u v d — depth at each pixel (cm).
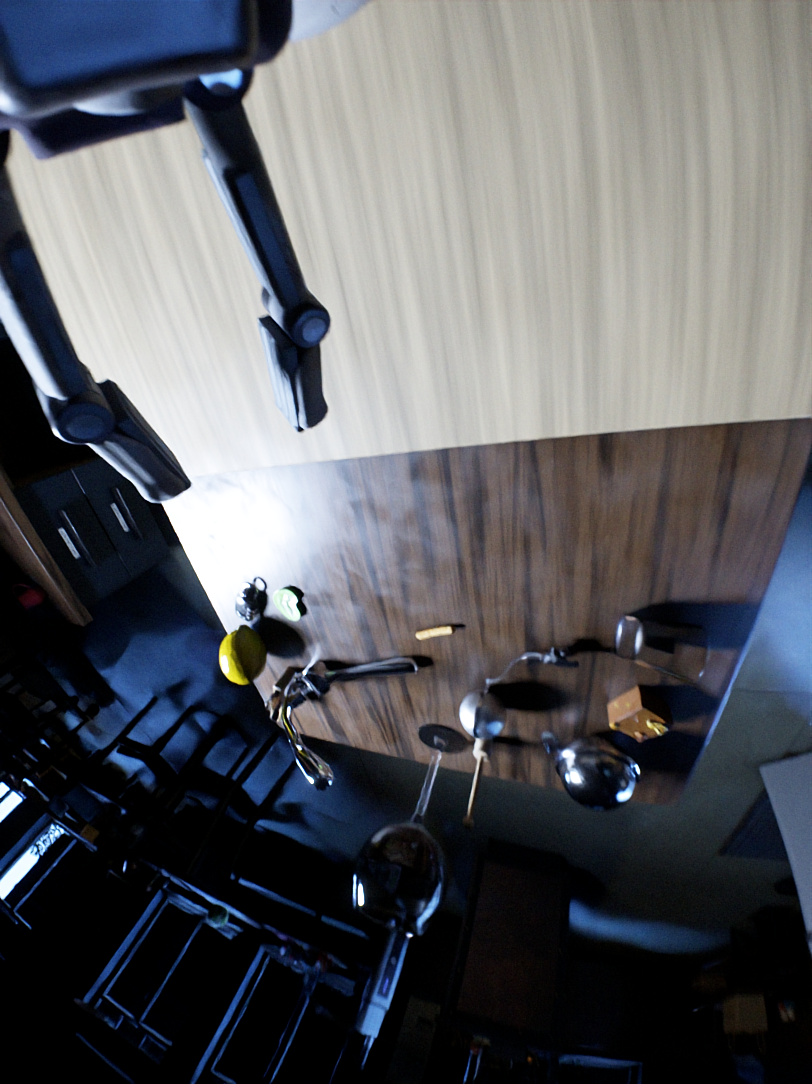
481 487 29.6
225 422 33.0
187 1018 269.5
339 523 35.9
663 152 16.4
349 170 21.0
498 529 31.0
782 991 137.6
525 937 171.4
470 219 20.5
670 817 159.0
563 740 41.5
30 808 482.1
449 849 248.4
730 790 139.2
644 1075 195.6
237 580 45.3
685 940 232.2
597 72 15.5
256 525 39.6
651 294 19.6
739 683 113.9
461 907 315.8
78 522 120.9
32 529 105.7
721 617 28.5
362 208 21.8
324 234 23.2
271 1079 232.9
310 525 37.2
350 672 45.2
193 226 25.3
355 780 234.2
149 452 9.1
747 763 129.4
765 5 11.6
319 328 9.3
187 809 433.3
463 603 36.0
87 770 222.2
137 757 225.6
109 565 131.0
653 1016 235.0
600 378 22.6
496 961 164.1
